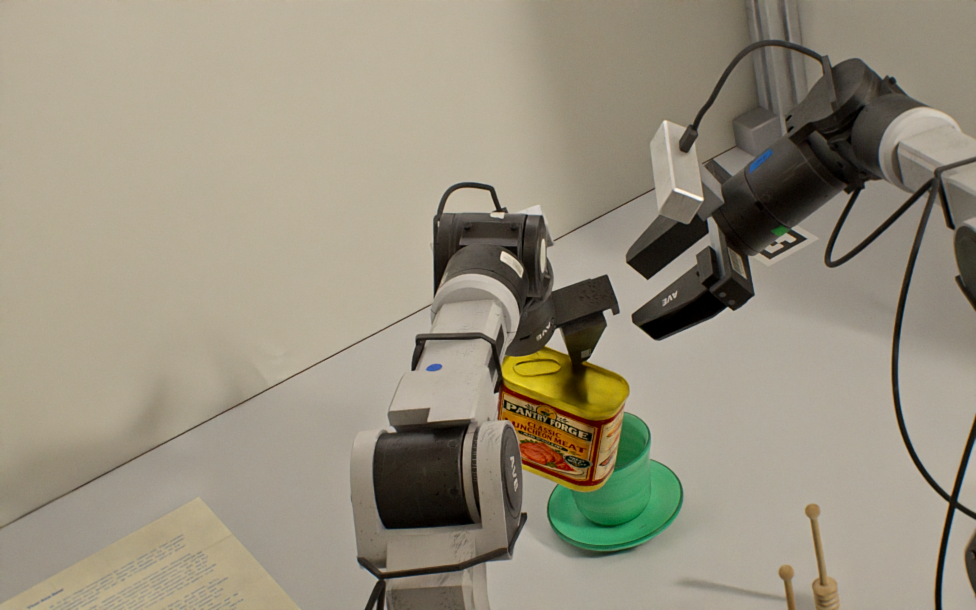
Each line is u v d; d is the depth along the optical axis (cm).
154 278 197.6
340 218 206.1
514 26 207.8
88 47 184.4
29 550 196.1
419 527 121.8
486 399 124.5
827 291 204.4
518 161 215.0
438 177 210.4
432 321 135.4
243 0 190.6
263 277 204.1
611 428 159.7
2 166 184.7
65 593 189.8
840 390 191.4
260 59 194.0
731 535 178.2
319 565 185.8
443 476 119.4
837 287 204.7
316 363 221.8
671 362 200.0
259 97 195.6
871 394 190.0
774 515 179.2
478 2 204.4
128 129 189.8
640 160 223.8
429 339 129.3
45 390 196.3
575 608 174.6
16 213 187.3
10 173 185.4
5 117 183.0
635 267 160.2
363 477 120.3
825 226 213.8
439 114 207.3
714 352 200.0
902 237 209.5
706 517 180.7
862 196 217.0
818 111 146.5
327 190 203.9
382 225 209.2
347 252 208.2
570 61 213.3
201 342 203.4
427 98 205.8
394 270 212.2
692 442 189.5
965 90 202.4
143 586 188.3
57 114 185.5
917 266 204.9
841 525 176.5
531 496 187.7
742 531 178.3
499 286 134.0
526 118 213.3
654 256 159.6
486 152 212.4
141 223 194.4
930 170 133.6
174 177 194.3
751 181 150.0
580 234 221.8
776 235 151.5
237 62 192.9
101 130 188.4
